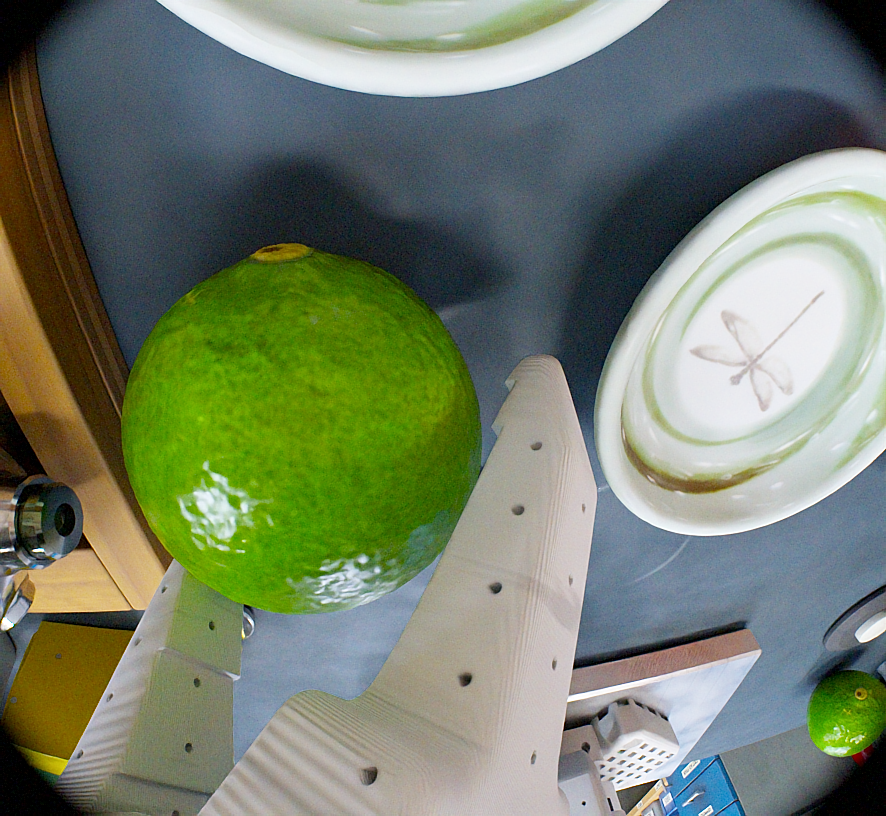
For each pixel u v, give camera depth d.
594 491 0.068
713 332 0.105
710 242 0.077
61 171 0.077
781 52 0.081
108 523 0.096
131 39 0.068
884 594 0.213
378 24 0.061
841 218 0.090
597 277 0.103
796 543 0.175
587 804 0.148
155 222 0.085
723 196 0.096
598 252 0.100
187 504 0.056
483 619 0.050
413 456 0.060
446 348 0.068
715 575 0.177
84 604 0.109
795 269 0.098
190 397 0.054
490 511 0.060
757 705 0.279
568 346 0.112
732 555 0.171
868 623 0.221
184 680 0.074
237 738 0.204
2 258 0.064
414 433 0.060
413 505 0.062
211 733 0.072
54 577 0.103
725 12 0.076
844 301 0.105
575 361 0.114
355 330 0.059
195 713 0.072
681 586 0.177
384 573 0.067
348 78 0.058
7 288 0.067
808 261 0.098
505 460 0.065
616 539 0.155
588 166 0.090
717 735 0.300
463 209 0.092
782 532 0.168
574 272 0.102
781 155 0.092
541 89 0.082
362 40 0.059
